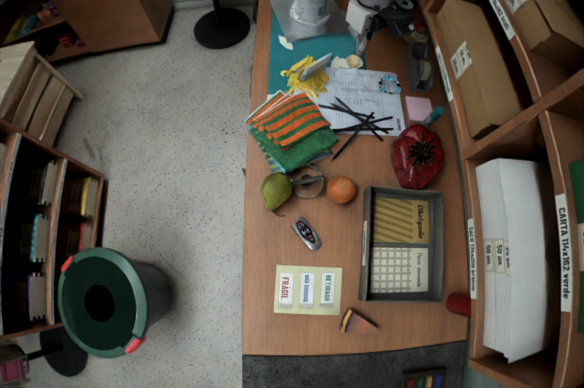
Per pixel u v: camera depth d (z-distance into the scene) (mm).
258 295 612
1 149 757
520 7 211
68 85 1505
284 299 609
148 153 1615
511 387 218
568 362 154
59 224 1336
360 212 654
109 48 1665
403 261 622
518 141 280
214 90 1707
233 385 1366
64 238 1308
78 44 1647
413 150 615
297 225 633
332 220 649
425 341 596
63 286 952
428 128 704
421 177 615
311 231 633
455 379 574
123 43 1643
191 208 1555
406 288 610
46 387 1281
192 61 1753
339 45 750
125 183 1575
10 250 943
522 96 315
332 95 713
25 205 1066
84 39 1515
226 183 1587
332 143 662
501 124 303
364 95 716
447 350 591
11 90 1036
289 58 735
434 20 405
